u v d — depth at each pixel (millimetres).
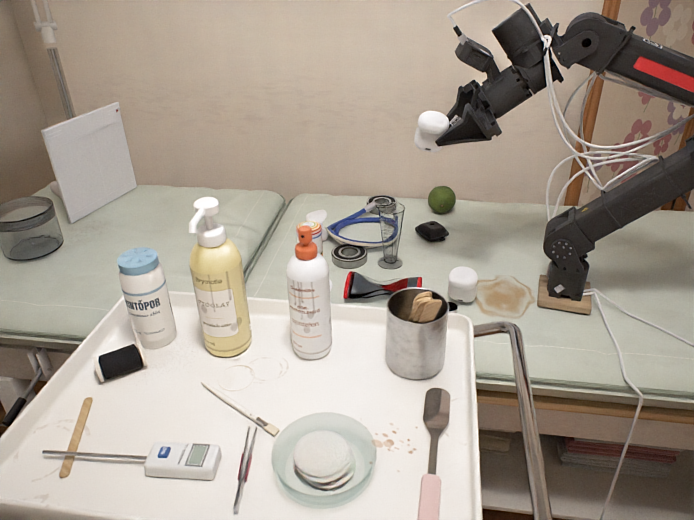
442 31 1619
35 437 609
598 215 891
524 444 548
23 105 1858
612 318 961
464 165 1813
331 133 1829
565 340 913
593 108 1406
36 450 594
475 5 1571
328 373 684
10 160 1817
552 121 1699
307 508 529
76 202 1296
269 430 603
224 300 665
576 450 1203
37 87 1911
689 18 1390
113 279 1097
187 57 1776
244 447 580
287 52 1719
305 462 549
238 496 531
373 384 666
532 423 563
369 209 1287
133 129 1934
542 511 480
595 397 880
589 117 1415
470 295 985
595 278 1066
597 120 1441
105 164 1355
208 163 1956
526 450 539
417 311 604
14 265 1151
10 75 1794
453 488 544
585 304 969
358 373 683
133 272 669
